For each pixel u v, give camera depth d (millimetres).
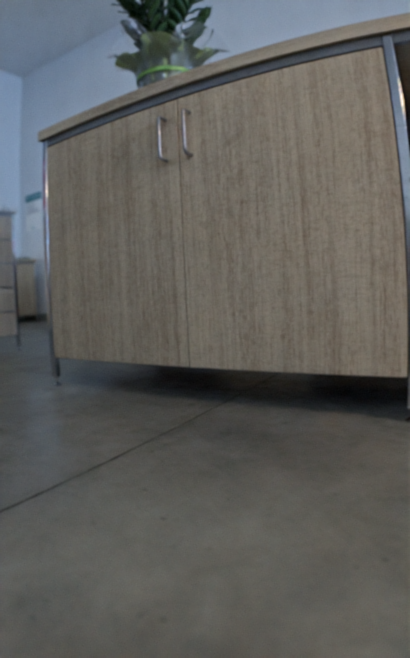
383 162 865
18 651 305
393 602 348
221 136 1069
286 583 404
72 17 4837
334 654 295
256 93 1005
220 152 1075
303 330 1004
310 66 923
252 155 1030
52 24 4930
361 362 936
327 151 930
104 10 4771
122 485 674
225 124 1059
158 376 1609
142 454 814
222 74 1049
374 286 906
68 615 360
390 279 886
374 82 850
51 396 1331
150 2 1213
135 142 1219
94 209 1326
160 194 1187
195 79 1077
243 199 1055
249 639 326
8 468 740
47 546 487
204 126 1092
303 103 945
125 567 447
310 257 979
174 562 456
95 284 1348
